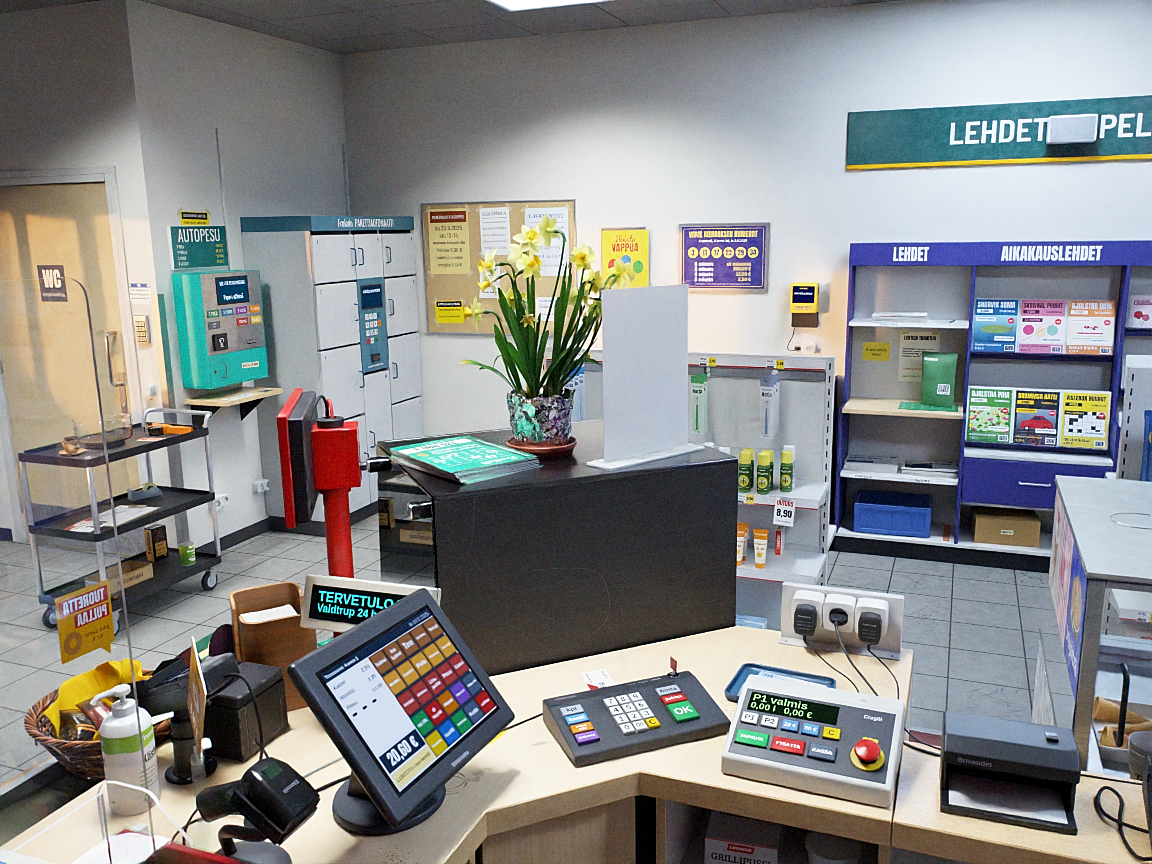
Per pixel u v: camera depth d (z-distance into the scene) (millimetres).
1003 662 4008
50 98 5016
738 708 1648
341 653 1399
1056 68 4855
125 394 5236
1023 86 4924
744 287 5638
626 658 2012
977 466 5005
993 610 4544
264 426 5782
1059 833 1416
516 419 2106
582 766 1612
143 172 4888
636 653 2035
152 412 5191
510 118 5978
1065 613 1806
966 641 4214
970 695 3733
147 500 4846
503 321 6264
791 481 3673
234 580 5094
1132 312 4871
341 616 1684
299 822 1273
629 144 5735
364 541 5700
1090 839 1401
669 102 5599
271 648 1773
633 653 2035
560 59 5786
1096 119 4725
